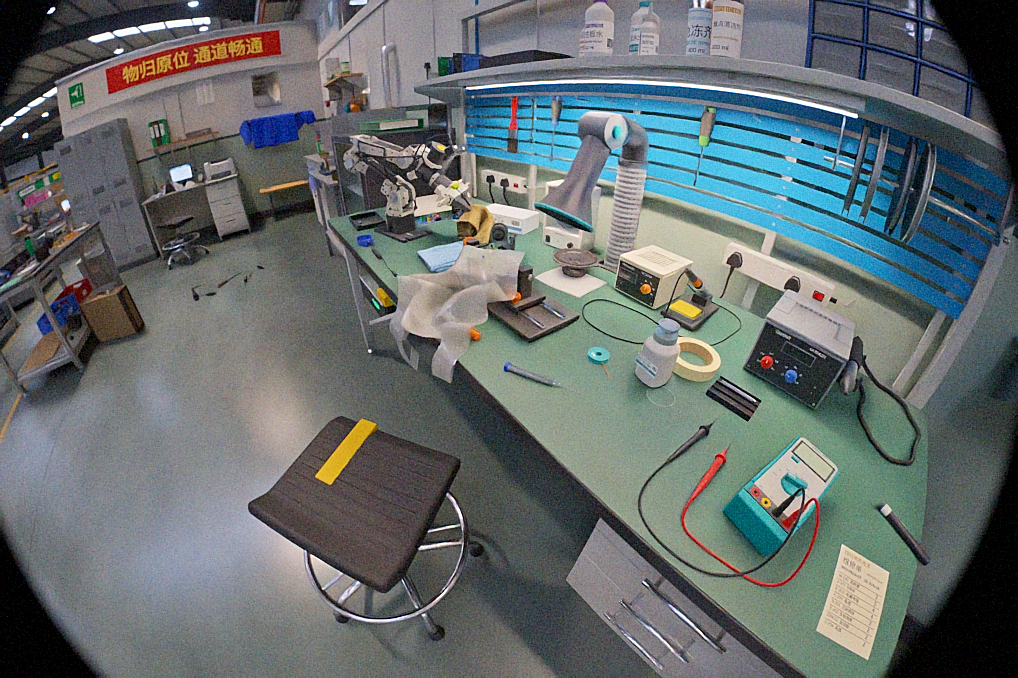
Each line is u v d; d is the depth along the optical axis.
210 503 1.031
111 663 0.392
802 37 0.484
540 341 0.700
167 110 2.889
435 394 1.599
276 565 0.887
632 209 0.883
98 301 1.707
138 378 1.570
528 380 0.604
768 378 0.565
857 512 0.322
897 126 0.396
